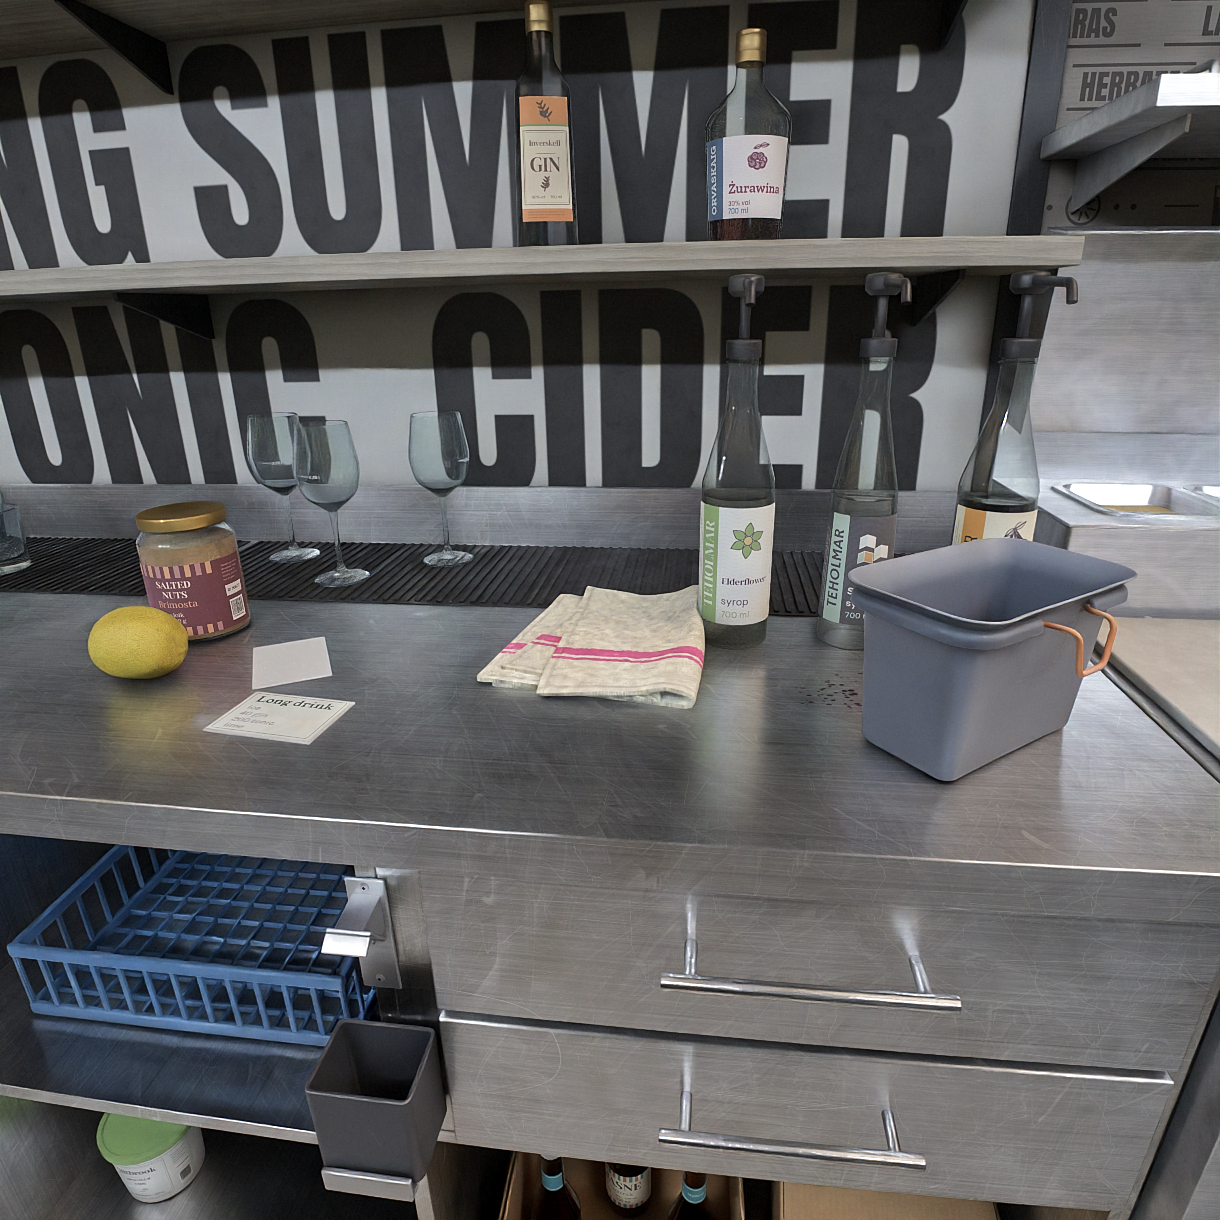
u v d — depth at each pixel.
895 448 1.068
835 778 0.575
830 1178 0.637
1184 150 0.856
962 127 0.922
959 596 0.648
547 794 0.563
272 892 1.055
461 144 1.000
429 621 0.888
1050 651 0.564
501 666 0.746
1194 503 0.916
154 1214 0.997
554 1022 0.622
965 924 0.527
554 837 0.519
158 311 1.012
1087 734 0.626
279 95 1.006
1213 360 0.945
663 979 0.526
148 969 0.809
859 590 0.577
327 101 1.001
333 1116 0.604
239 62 0.997
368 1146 0.612
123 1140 0.986
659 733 0.642
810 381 1.051
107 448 1.220
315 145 1.022
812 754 0.607
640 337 1.059
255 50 0.989
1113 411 0.992
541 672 0.728
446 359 1.103
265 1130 0.744
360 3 0.899
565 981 0.593
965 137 0.926
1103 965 0.525
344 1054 0.666
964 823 0.521
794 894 0.511
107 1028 0.847
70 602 0.971
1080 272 0.915
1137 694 0.689
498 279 0.914
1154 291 0.915
